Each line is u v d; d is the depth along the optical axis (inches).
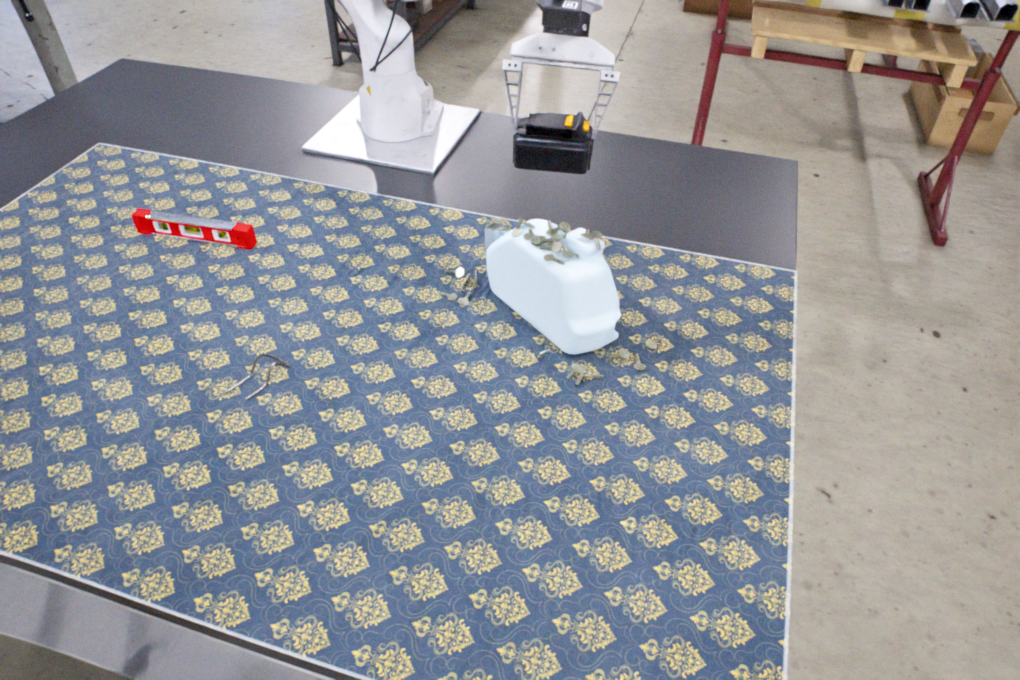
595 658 30.32
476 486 36.58
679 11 180.51
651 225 54.54
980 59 135.91
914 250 106.29
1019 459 77.57
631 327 45.84
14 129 63.87
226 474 36.85
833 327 93.12
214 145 62.11
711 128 133.67
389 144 62.11
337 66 150.76
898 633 62.92
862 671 60.42
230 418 39.60
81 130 63.91
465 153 62.11
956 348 90.64
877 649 61.85
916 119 139.11
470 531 34.66
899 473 76.00
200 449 37.99
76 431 38.65
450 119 65.83
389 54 57.80
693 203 56.92
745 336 45.42
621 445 38.73
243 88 70.63
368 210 55.14
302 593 32.19
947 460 77.36
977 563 68.12
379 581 32.69
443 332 45.12
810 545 69.47
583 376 42.51
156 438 38.45
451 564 33.37
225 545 33.86
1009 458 77.65
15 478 36.28
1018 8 87.24
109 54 154.40
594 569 33.33
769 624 31.54
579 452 38.31
